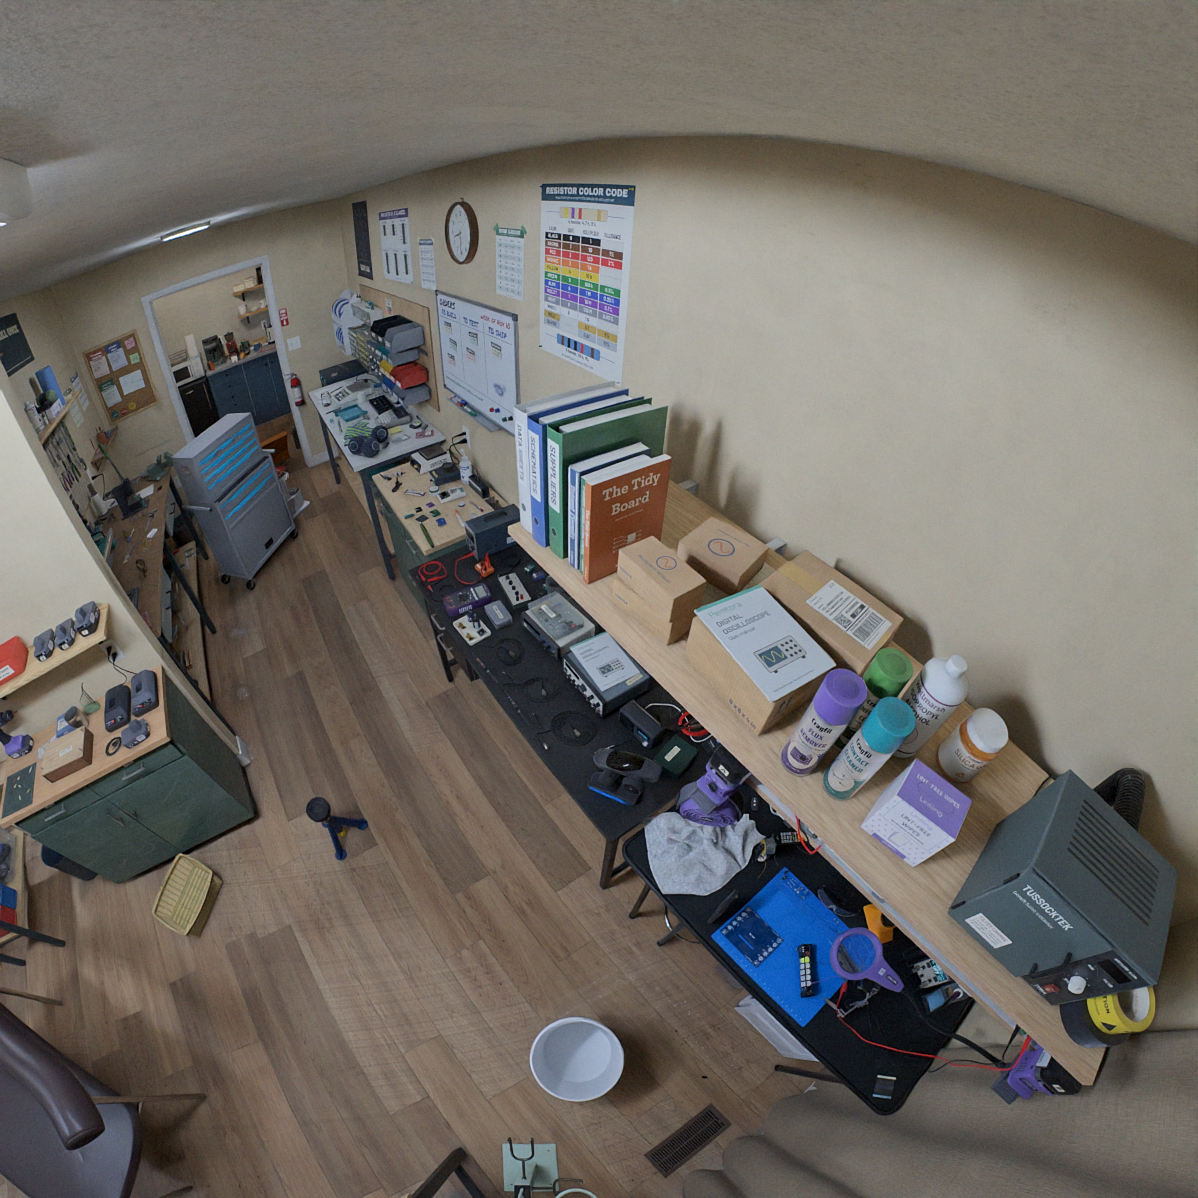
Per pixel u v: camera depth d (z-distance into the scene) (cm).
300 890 179.9
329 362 388.7
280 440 420.6
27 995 92.2
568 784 150.9
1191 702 48.3
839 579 96.1
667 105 55.6
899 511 92.0
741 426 117.5
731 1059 140.8
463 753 241.5
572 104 58.2
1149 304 37.5
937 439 78.6
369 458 268.3
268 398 498.2
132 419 289.7
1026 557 71.5
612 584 105.3
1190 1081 26.3
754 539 108.1
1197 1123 21.4
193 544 319.3
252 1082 112.4
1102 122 17.2
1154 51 8.7
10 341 139.8
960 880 59.5
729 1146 111.3
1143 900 35.1
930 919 55.8
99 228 72.2
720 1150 112.4
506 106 58.1
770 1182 78.0
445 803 221.3
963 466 76.3
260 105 33.2
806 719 69.0
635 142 95.5
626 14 23.0
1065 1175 29.4
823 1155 78.8
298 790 216.0
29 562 104.3
